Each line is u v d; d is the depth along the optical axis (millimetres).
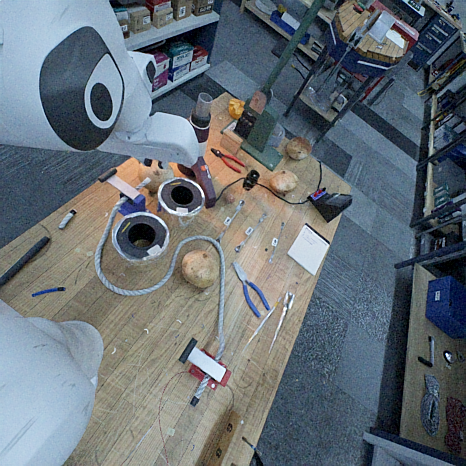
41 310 503
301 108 2954
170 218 621
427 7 5170
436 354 1721
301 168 1019
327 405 1491
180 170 779
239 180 863
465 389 1674
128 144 398
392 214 2644
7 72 176
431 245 2420
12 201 1372
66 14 191
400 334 1942
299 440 1352
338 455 1389
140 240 641
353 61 1850
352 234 2268
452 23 4692
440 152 3043
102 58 211
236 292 672
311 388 1502
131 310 561
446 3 4774
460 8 4964
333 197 898
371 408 1583
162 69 1912
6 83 178
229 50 2957
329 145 2809
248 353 611
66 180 1534
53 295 521
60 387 194
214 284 660
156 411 496
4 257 520
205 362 486
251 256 741
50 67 180
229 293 664
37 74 176
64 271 548
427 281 2042
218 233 735
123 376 503
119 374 502
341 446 1416
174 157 408
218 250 697
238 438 463
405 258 2389
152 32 1629
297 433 1364
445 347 1782
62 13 188
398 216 2668
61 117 194
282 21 3403
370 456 1424
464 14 4991
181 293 618
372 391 1638
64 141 210
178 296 612
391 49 2059
